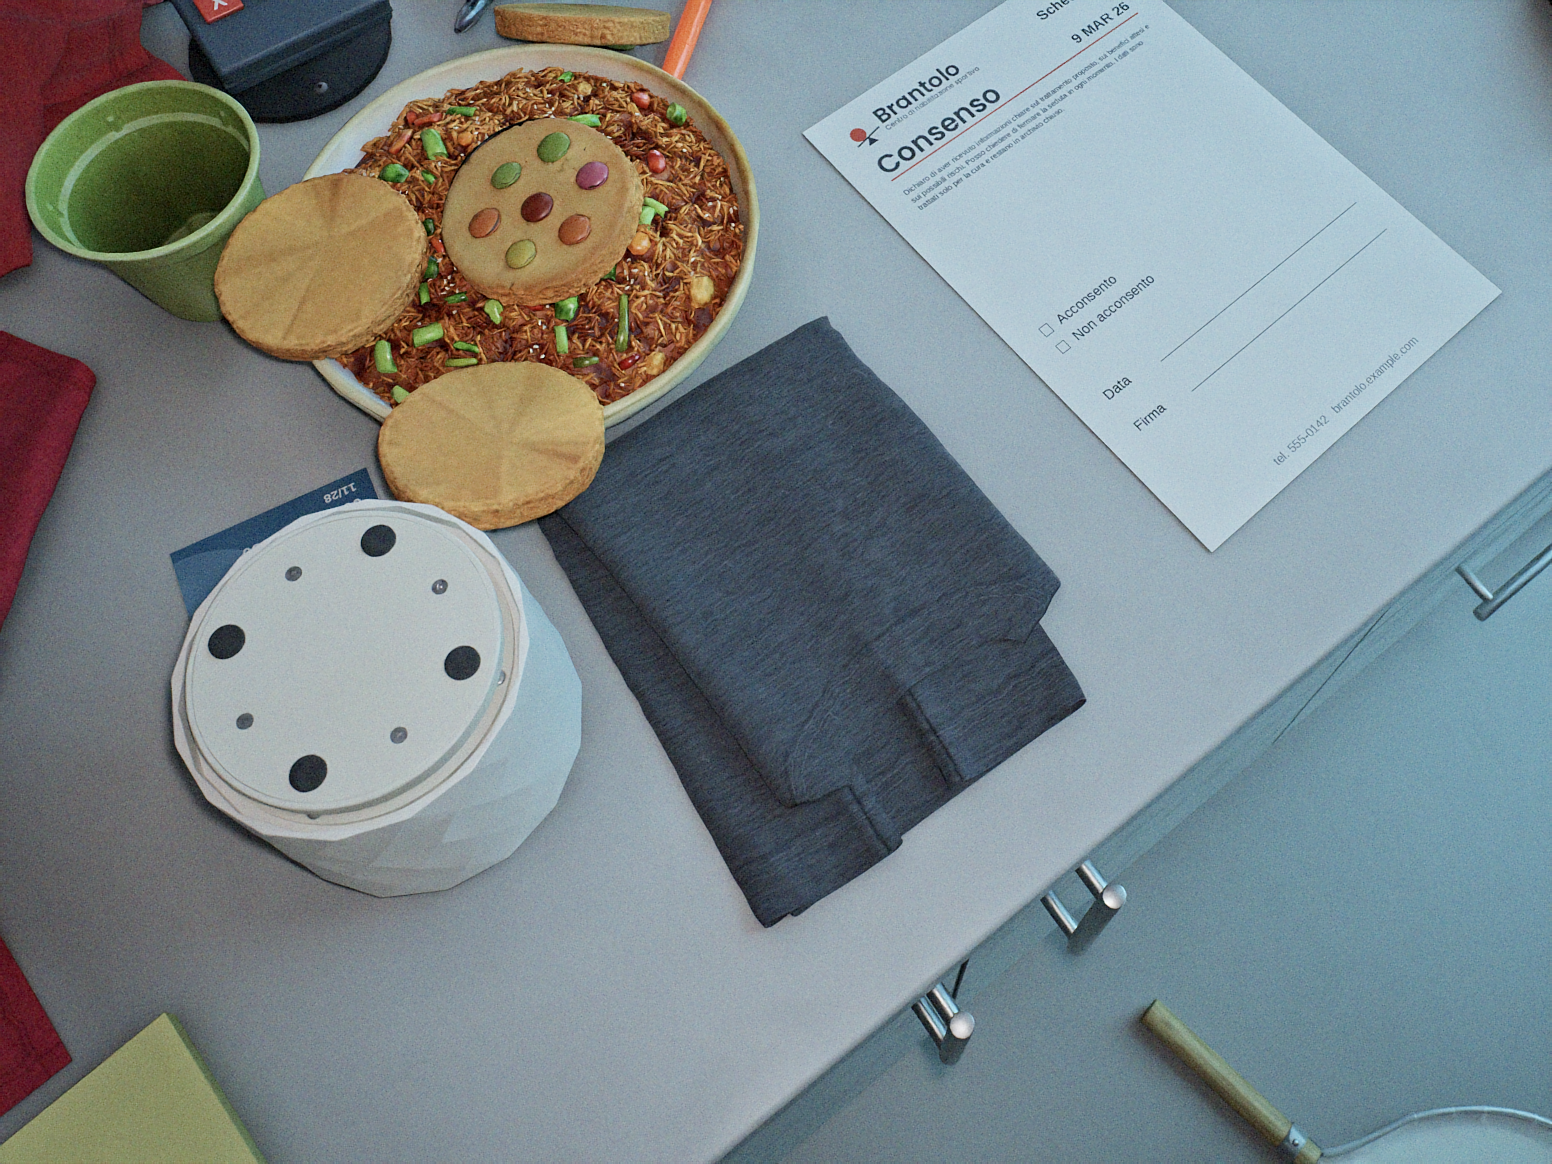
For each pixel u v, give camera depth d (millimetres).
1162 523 692
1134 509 695
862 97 805
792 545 667
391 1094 560
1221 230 776
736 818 610
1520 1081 1247
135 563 656
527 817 581
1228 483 703
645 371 666
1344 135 812
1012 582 662
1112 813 625
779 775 612
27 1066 557
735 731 621
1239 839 1333
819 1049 575
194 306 698
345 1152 549
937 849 614
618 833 610
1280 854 1328
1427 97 829
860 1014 582
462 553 543
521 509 581
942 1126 1207
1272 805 1349
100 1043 563
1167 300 752
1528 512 1247
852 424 697
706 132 732
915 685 641
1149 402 722
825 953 592
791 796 609
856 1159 1192
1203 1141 1212
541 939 589
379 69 796
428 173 690
